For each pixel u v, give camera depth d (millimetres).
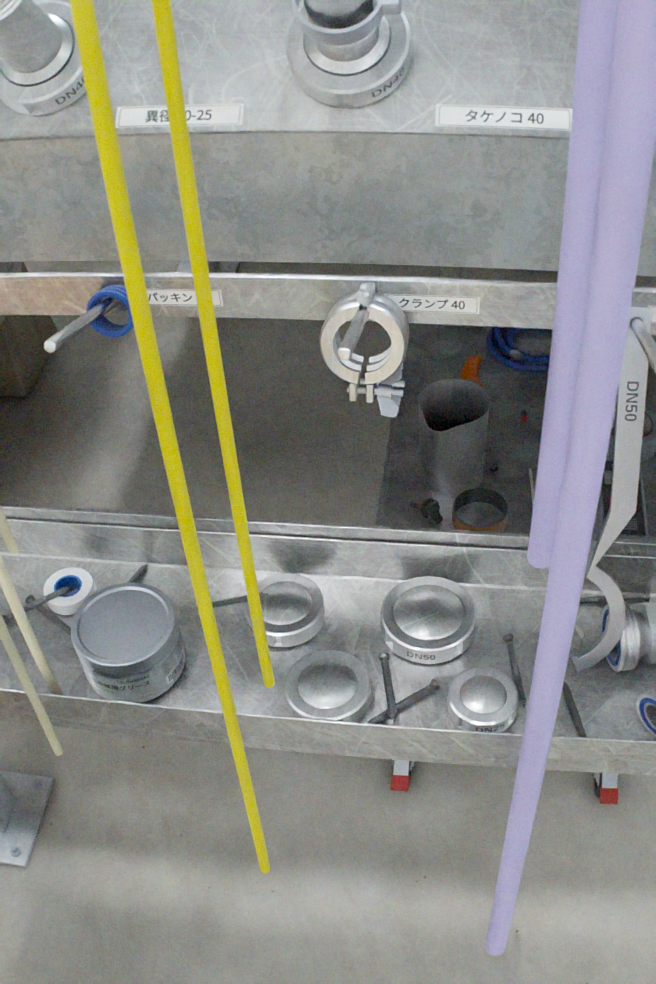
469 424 1500
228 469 681
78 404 2923
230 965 1737
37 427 2857
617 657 920
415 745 877
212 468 2693
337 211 866
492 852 1875
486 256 879
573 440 475
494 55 622
